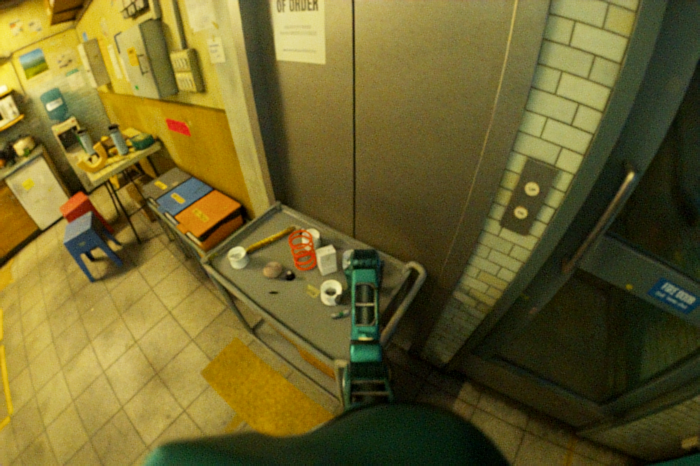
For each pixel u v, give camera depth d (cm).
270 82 88.4
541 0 30.7
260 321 138.0
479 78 51.4
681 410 46.6
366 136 79.9
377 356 50.7
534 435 96.6
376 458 8.3
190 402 114.3
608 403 73.6
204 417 109.5
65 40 183.4
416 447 8.8
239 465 6.7
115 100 209.4
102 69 175.8
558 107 40.8
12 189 167.8
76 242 148.1
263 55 82.2
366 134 79.5
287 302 82.1
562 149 44.7
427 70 57.2
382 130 75.3
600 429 78.2
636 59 26.2
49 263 180.0
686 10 17.0
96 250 193.4
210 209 141.5
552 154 46.6
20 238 187.9
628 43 26.0
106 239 203.7
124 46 106.1
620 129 34.3
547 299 69.9
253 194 133.8
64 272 173.2
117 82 177.3
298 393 121.8
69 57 197.2
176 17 83.8
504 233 64.7
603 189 44.9
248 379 126.2
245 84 86.6
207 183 165.2
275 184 117.5
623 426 69.3
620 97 31.5
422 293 109.3
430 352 124.2
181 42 91.5
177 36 89.9
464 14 44.4
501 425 103.5
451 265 81.2
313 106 84.4
